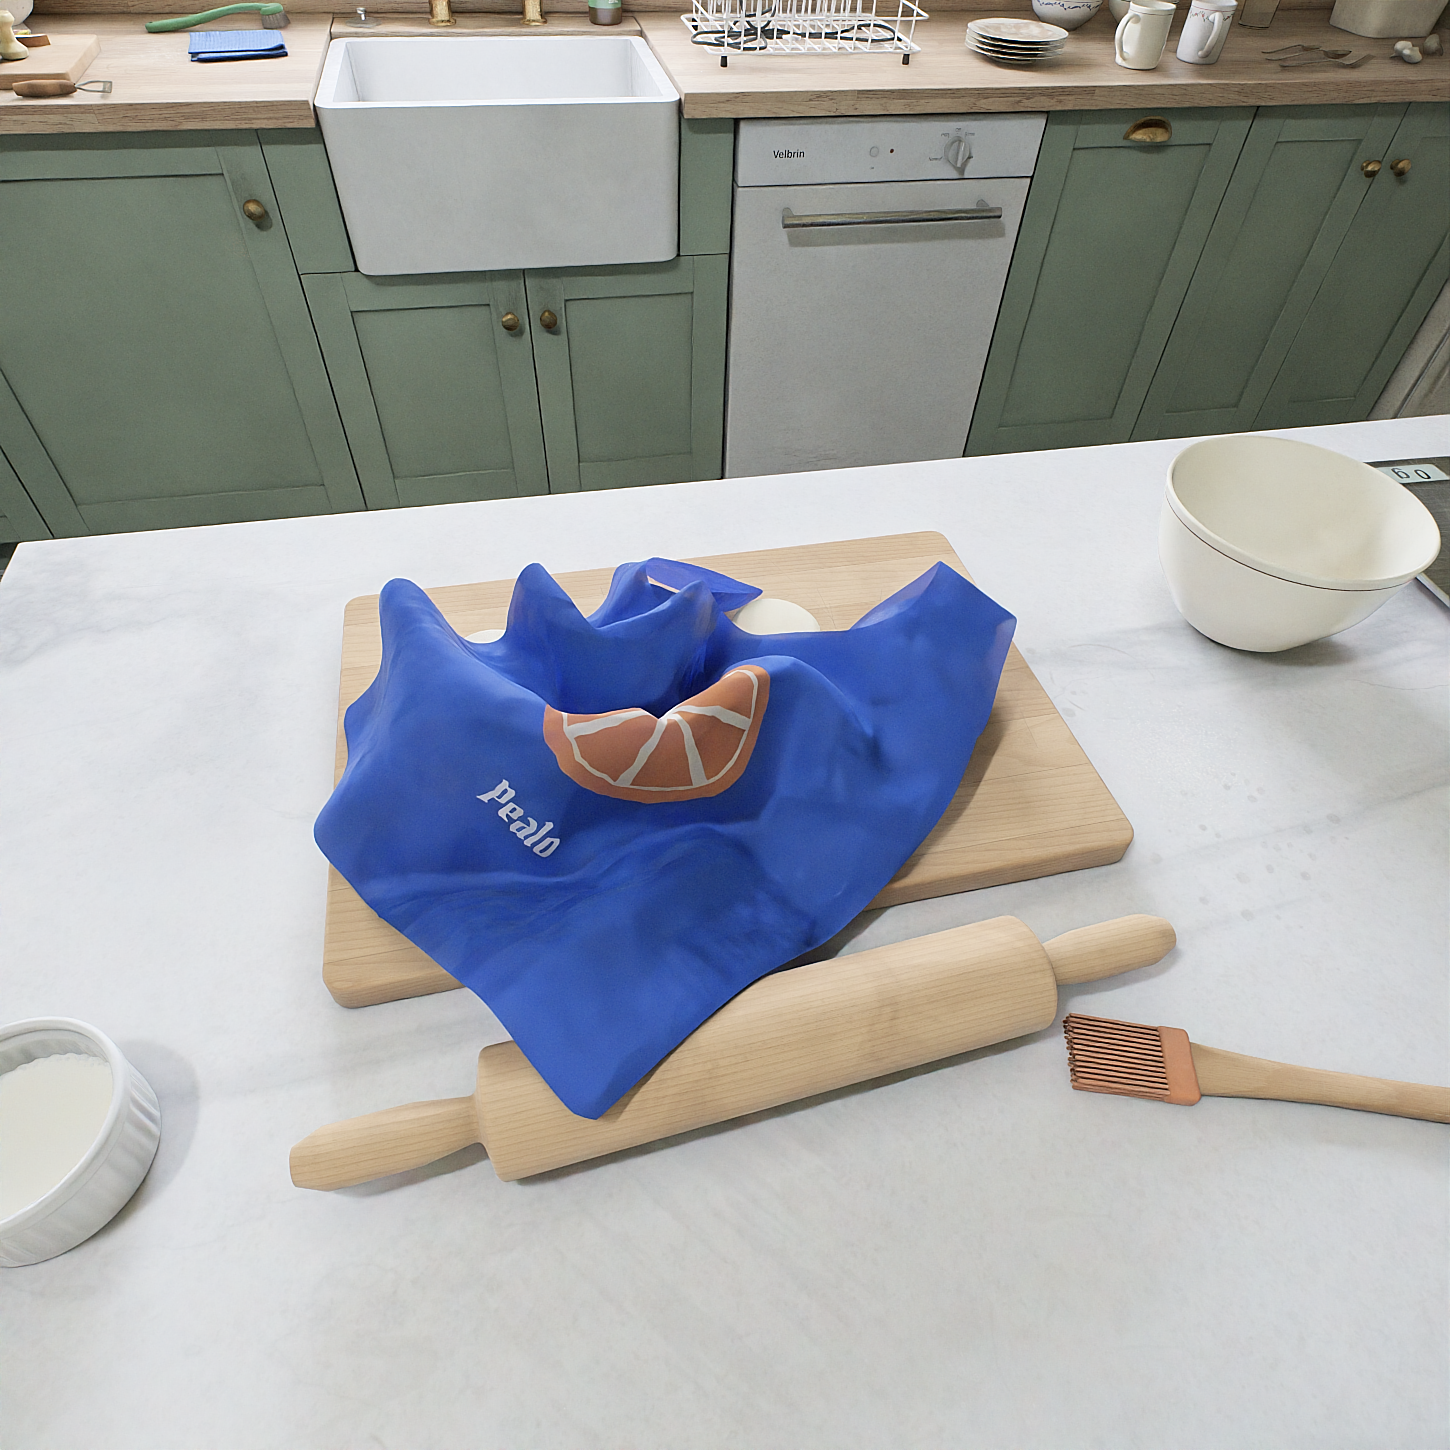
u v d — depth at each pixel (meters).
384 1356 0.369
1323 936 0.513
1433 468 0.814
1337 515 0.678
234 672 0.620
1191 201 1.963
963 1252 0.401
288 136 1.549
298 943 0.488
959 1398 0.366
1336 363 2.359
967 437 2.283
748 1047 0.404
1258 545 0.711
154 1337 0.370
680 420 2.086
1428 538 0.608
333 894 0.484
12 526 1.930
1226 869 0.541
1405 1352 0.382
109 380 1.772
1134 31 1.768
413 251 1.681
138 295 1.679
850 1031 0.413
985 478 0.812
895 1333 0.380
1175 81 1.756
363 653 0.605
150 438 1.867
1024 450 2.339
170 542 0.711
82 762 0.564
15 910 0.495
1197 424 2.396
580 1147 0.391
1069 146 1.828
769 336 1.967
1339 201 2.033
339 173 1.575
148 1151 0.408
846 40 1.780
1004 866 0.512
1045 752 0.568
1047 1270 0.398
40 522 1.936
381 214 1.627
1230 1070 0.450
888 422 2.181
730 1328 0.379
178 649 0.633
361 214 1.621
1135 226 1.984
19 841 0.525
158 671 0.618
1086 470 0.826
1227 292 2.146
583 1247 0.397
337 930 0.470
